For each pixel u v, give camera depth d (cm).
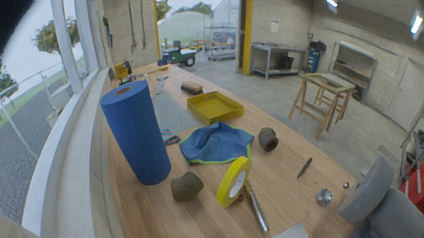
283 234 35.3
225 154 53.7
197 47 664.9
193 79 108.6
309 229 35.9
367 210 22.9
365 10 197.9
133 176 46.4
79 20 52.3
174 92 91.6
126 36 172.7
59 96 221.8
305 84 205.0
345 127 237.9
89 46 72.4
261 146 54.2
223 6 900.7
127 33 170.1
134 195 41.5
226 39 1022.5
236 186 42.1
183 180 39.1
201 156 50.4
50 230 11.0
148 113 32.1
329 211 39.2
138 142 33.1
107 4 111.5
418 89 194.0
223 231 36.2
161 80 108.7
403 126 282.0
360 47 287.9
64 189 17.5
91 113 36.2
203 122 67.5
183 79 109.6
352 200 26.0
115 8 125.3
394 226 19.4
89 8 51.1
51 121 198.6
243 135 60.2
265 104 269.6
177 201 39.1
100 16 74.0
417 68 169.4
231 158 51.5
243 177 41.7
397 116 290.9
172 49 411.5
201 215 39.0
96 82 65.2
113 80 124.7
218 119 64.1
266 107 261.8
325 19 315.3
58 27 21.8
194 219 38.1
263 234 35.7
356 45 294.9
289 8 296.4
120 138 30.9
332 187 45.1
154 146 37.6
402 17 110.7
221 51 702.0
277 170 50.0
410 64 183.6
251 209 40.6
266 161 52.6
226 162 51.1
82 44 68.5
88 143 26.1
